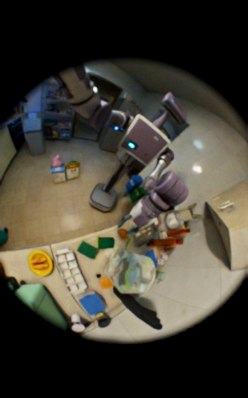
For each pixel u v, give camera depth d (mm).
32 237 509
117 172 872
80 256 293
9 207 364
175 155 1089
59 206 936
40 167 898
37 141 666
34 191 733
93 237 382
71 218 980
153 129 309
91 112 107
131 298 169
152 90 697
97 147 2169
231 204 237
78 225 997
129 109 1113
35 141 631
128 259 248
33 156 824
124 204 1690
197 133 631
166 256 514
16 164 527
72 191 1162
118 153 2521
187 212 854
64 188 1092
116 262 286
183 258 447
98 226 1169
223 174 504
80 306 124
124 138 393
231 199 273
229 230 136
